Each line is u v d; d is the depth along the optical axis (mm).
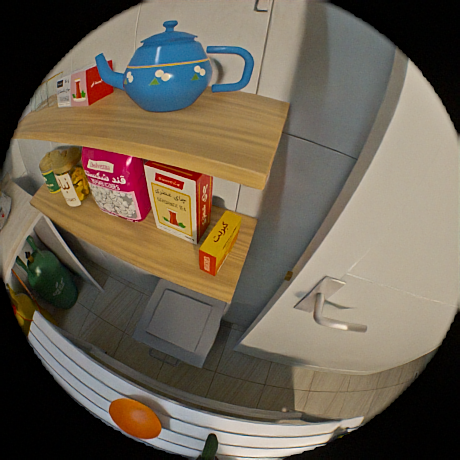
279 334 666
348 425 371
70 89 241
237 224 424
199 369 1072
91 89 248
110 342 1068
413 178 174
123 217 472
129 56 304
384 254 268
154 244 457
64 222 453
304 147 372
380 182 197
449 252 207
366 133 308
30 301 755
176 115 238
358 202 226
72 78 222
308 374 1091
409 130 143
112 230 463
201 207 408
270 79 299
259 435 393
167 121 226
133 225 481
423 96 108
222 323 1279
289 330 608
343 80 258
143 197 452
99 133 203
